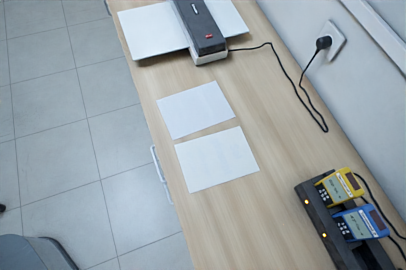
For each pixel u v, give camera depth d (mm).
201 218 680
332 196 617
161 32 903
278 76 899
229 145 774
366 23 611
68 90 1797
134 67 886
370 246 599
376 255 591
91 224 1426
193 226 671
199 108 825
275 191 721
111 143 1640
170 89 853
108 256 1362
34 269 1061
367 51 652
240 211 693
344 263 596
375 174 751
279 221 687
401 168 663
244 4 1052
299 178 741
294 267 640
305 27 838
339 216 615
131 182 1538
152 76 873
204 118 810
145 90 847
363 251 623
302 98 863
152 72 880
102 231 1413
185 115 812
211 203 698
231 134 791
